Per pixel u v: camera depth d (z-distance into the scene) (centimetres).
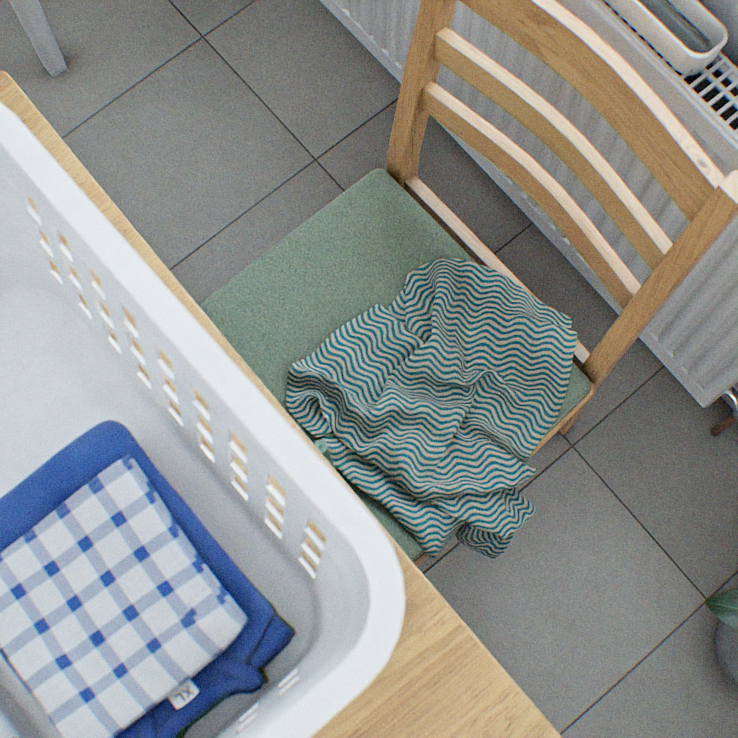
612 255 121.1
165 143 196.7
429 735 99.5
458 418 132.4
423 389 135.4
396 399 131.8
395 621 75.7
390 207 142.4
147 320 82.8
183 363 82.4
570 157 116.2
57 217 85.3
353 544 77.0
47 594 93.9
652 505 180.3
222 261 190.9
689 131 123.1
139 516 95.6
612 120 107.1
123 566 94.6
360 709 100.1
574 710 172.0
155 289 81.7
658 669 173.6
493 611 176.0
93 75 200.3
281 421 79.2
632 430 183.5
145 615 93.6
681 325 158.4
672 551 178.4
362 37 184.8
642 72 122.8
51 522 95.4
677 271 109.9
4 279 108.2
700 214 101.6
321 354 137.1
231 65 200.7
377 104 198.7
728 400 168.6
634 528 179.4
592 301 189.2
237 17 203.4
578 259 173.3
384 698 100.3
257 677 93.6
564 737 170.9
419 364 133.5
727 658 163.2
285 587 102.5
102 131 197.3
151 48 201.7
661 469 181.9
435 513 131.9
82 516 95.6
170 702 93.4
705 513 180.0
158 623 93.4
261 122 197.7
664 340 166.7
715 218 100.3
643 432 183.4
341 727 99.6
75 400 107.0
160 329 81.1
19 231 100.5
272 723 74.3
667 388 185.4
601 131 140.2
